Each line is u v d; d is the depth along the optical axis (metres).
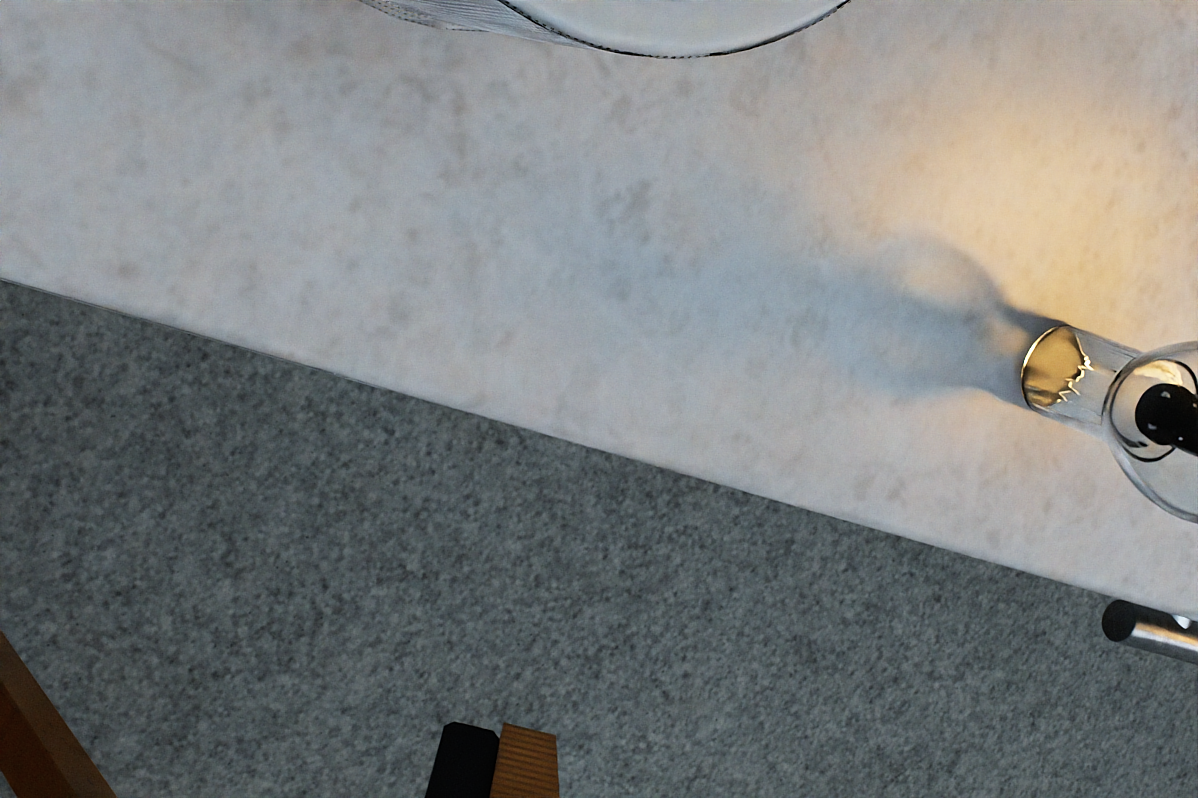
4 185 0.279
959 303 0.371
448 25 0.282
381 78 0.302
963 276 0.370
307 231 0.303
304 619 1.388
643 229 0.333
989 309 0.375
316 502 1.367
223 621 1.357
